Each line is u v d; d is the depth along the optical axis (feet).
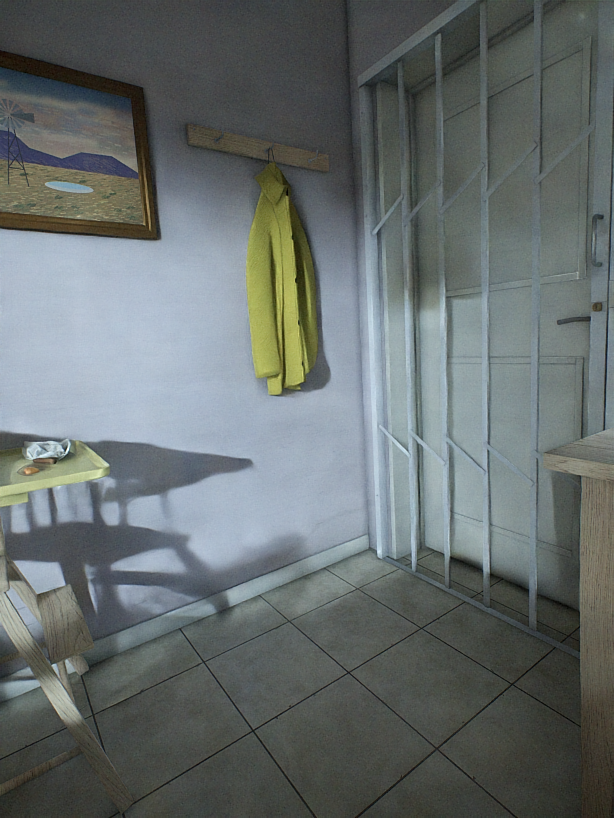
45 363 4.425
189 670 4.677
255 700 4.233
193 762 3.640
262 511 5.989
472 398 6.015
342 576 6.339
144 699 4.325
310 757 3.623
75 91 4.360
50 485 3.042
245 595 5.884
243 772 3.530
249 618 5.500
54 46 4.268
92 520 4.783
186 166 5.066
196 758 3.674
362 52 6.017
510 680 4.291
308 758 3.615
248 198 5.529
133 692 4.422
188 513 5.395
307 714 4.040
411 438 6.007
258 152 5.490
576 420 4.958
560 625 5.034
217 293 5.392
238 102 5.360
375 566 6.560
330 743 3.737
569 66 4.600
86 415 4.672
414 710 4.015
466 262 5.835
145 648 5.062
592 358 4.075
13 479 3.233
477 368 5.898
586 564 2.708
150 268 4.926
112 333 4.755
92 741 3.224
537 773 3.384
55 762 3.108
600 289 3.954
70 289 4.500
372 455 6.855
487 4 4.503
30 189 4.215
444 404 5.498
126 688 4.480
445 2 4.956
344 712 4.038
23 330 4.300
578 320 4.648
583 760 2.900
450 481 6.484
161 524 5.216
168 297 5.062
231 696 4.299
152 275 4.944
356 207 6.472
